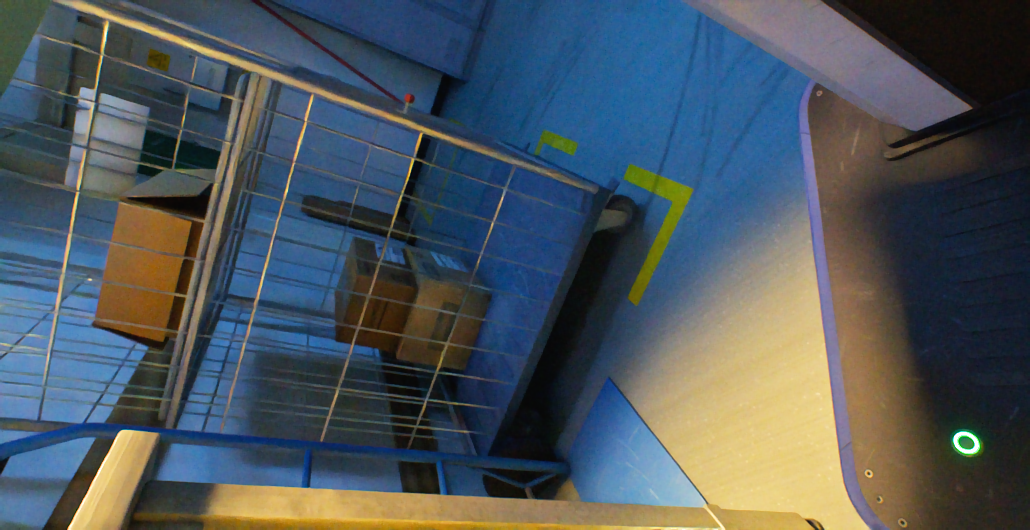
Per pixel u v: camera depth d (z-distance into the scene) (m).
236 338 1.620
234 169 0.904
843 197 0.554
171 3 2.796
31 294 1.454
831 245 0.553
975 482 0.403
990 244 0.430
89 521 0.338
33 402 1.127
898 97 0.446
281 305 1.711
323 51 3.108
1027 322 0.398
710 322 0.996
